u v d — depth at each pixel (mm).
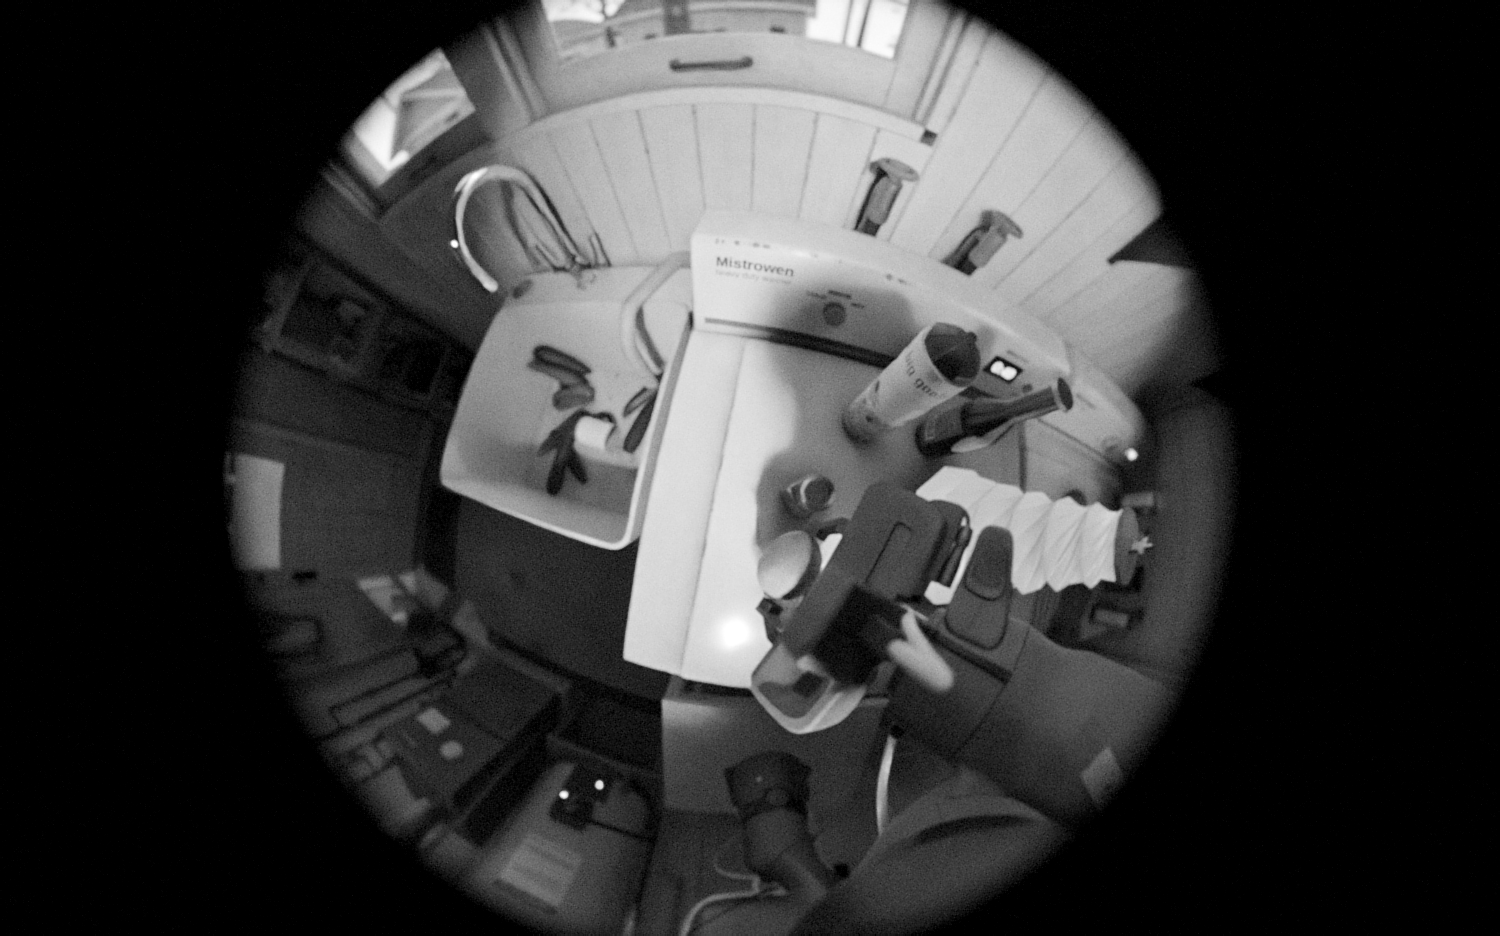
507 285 573
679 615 353
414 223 258
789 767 339
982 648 81
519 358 639
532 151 214
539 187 291
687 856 503
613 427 723
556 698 1004
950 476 309
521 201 312
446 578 1209
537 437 781
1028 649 67
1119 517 82
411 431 1174
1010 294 325
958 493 266
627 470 761
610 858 296
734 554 343
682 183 315
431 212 254
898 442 364
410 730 332
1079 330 284
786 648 99
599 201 346
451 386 1265
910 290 278
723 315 387
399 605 993
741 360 389
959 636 92
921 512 163
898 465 358
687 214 381
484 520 1279
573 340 668
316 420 456
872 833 394
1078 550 112
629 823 477
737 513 351
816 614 98
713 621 329
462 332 841
